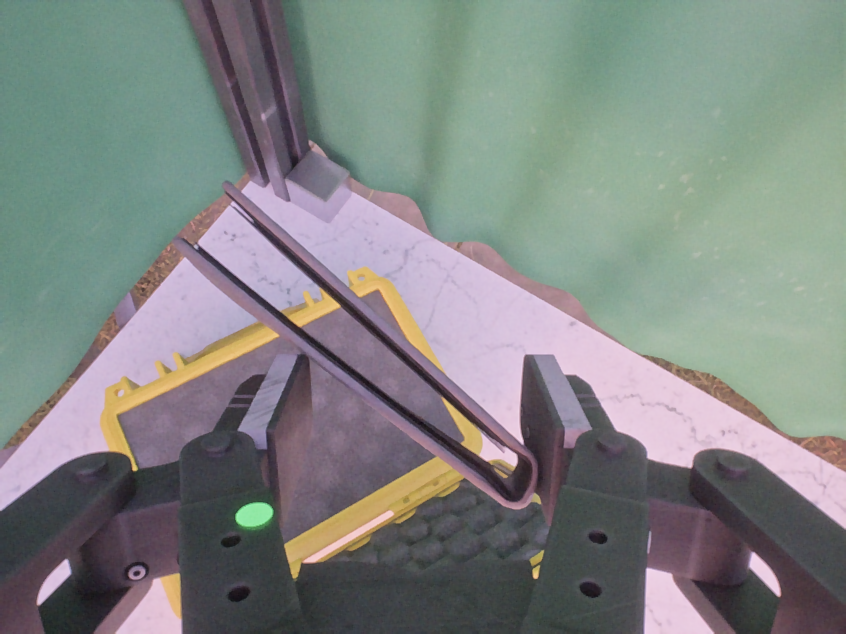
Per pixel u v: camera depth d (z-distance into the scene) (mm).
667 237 370
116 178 404
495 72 329
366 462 384
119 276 458
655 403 480
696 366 484
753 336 412
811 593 79
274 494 116
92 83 348
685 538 100
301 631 60
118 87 365
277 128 435
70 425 440
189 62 394
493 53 317
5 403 409
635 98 299
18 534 83
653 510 100
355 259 503
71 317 427
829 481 469
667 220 362
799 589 80
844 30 228
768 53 252
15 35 295
